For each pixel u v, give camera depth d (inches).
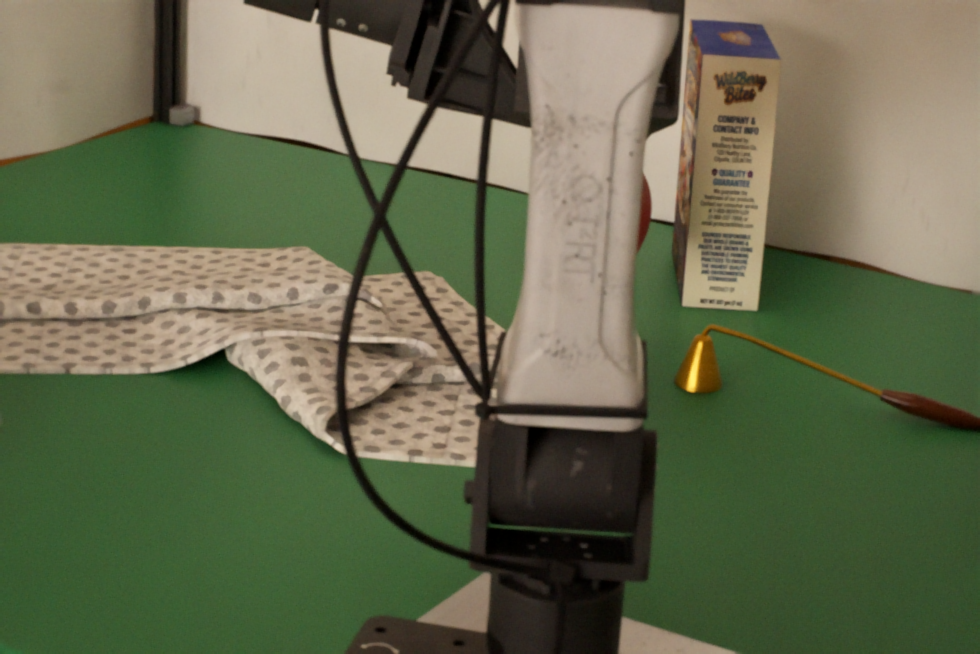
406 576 41.28
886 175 62.61
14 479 44.74
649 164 66.98
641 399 33.21
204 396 50.19
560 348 32.60
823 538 43.96
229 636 38.38
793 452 48.61
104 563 41.03
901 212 62.46
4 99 70.30
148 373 51.50
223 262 60.04
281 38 74.31
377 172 71.40
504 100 49.21
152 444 47.11
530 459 33.77
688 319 57.73
